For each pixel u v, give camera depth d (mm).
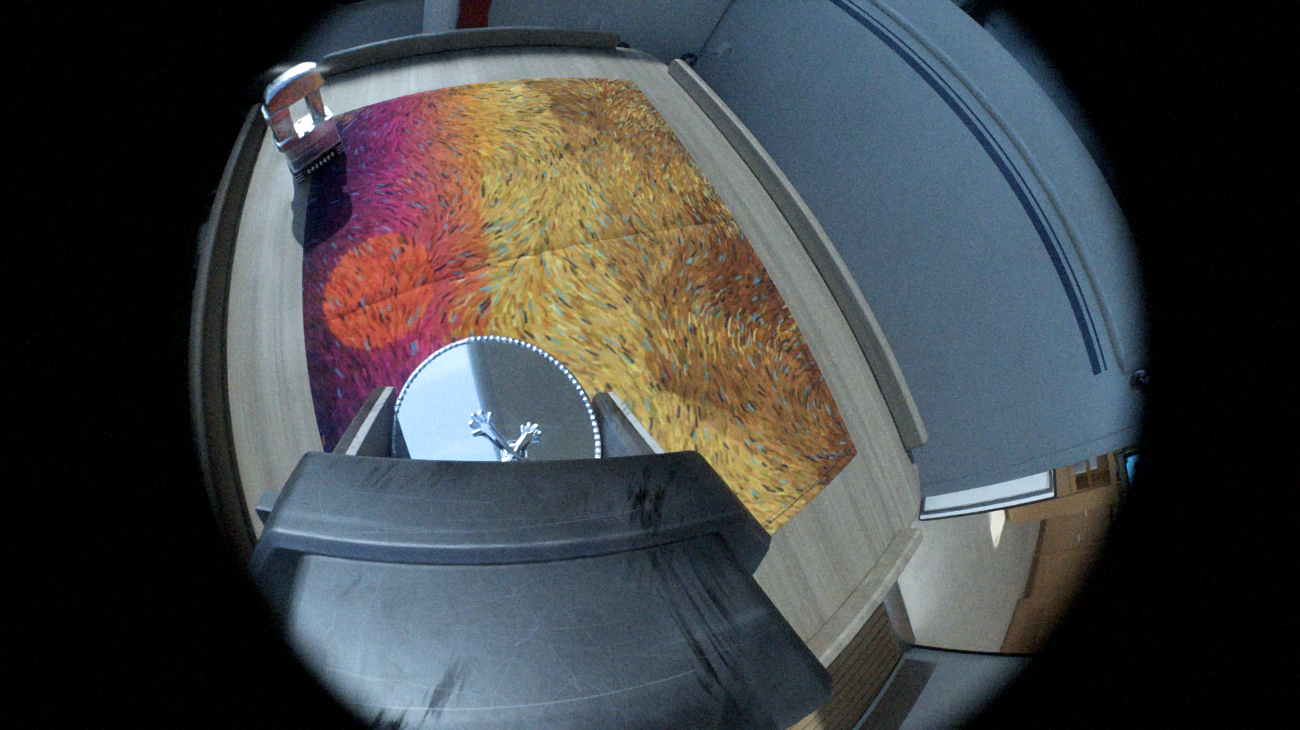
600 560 53
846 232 866
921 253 708
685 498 69
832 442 223
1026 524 1894
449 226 171
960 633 1115
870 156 723
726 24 857
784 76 808
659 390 187
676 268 222
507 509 55
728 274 238
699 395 196
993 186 498
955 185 574
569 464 71
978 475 680
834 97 725
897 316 817
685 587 51
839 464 219
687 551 58
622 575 51
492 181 192
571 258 195
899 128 628
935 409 778
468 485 57
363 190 153
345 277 135
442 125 191
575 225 204
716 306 223
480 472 61
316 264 128
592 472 70
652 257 218
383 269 147
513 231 186
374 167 160
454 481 56
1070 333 428
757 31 792
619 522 59
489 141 202
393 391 103
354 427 74
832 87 715
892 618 984
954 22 371
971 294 626
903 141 635
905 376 839
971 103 457
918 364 797
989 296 588
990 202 518
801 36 700
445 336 152
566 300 184
